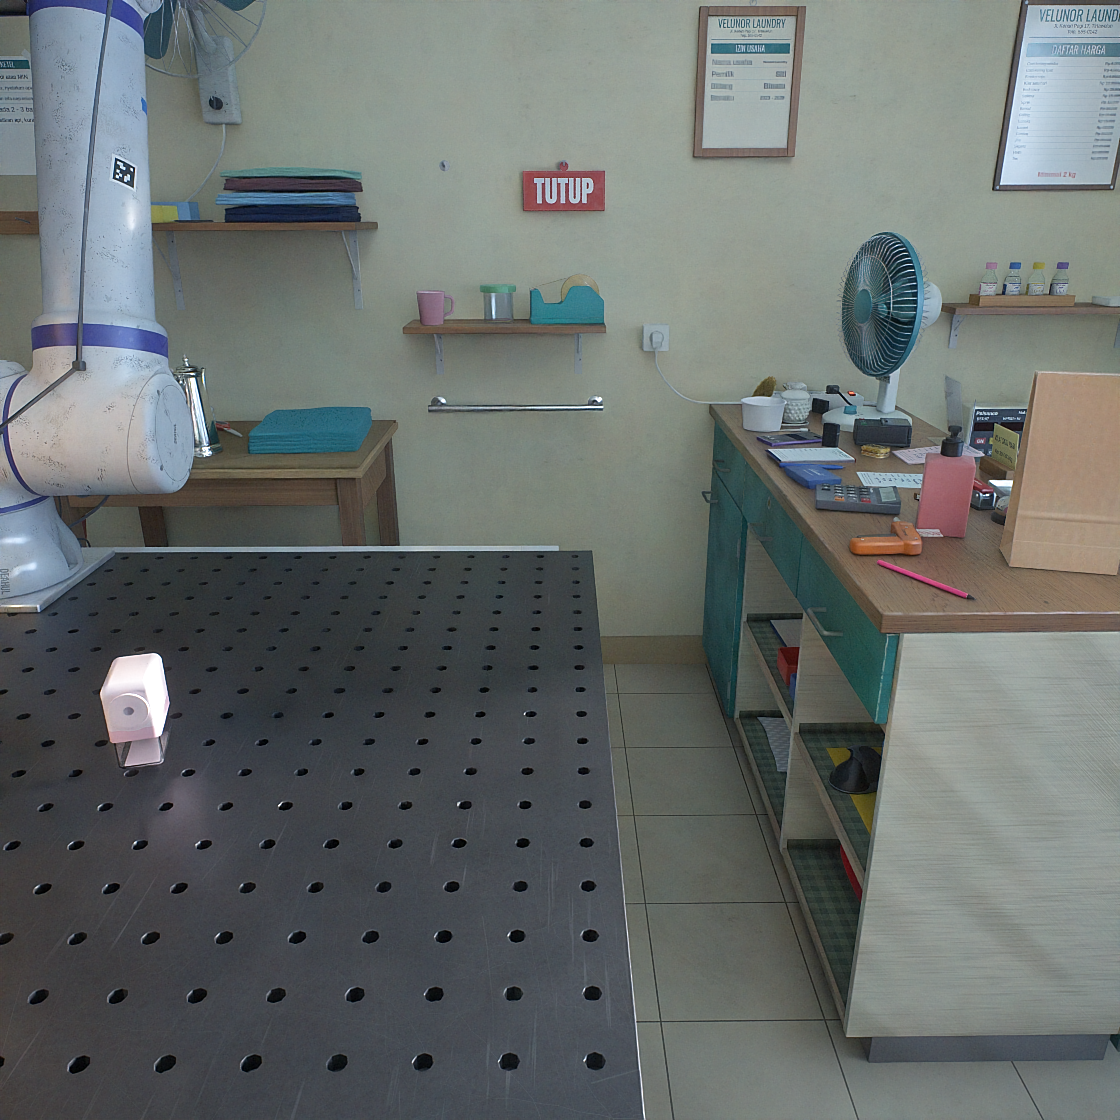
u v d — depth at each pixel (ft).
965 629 4.092
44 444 3.604
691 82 7.675
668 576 9.300
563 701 3.061
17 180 7.893
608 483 8.936
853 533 5.075
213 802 2.538
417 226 8.063
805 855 6.305
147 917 2.122
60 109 3.577
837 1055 5.142
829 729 6.043
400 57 7.585
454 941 2.050
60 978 1.953
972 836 4.503
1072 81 7.667
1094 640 4.118
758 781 7.149
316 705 3.040
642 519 9.075
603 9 7.475
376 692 3.122
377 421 8.491
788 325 8.407
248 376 8.523
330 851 2.341
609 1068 1.743
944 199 8.029
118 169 3.668
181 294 8.238
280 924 2.100
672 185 7.964
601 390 8.606
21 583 3.822
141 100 3.779
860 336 7.437
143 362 3.726
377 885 2.226
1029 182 7.949
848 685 5.926
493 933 2.072
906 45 7.593
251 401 8.608
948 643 4.116
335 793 2.576
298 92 7.671
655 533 9.130
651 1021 5.362
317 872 2.266
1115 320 8.423
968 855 4.544
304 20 7.480
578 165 7.898
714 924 6.094
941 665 4.156
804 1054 5.149
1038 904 4.661
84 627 3.623
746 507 7.213
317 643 3.482
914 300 6.955
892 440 6.915
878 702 4.271
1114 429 4.302
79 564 4.102
